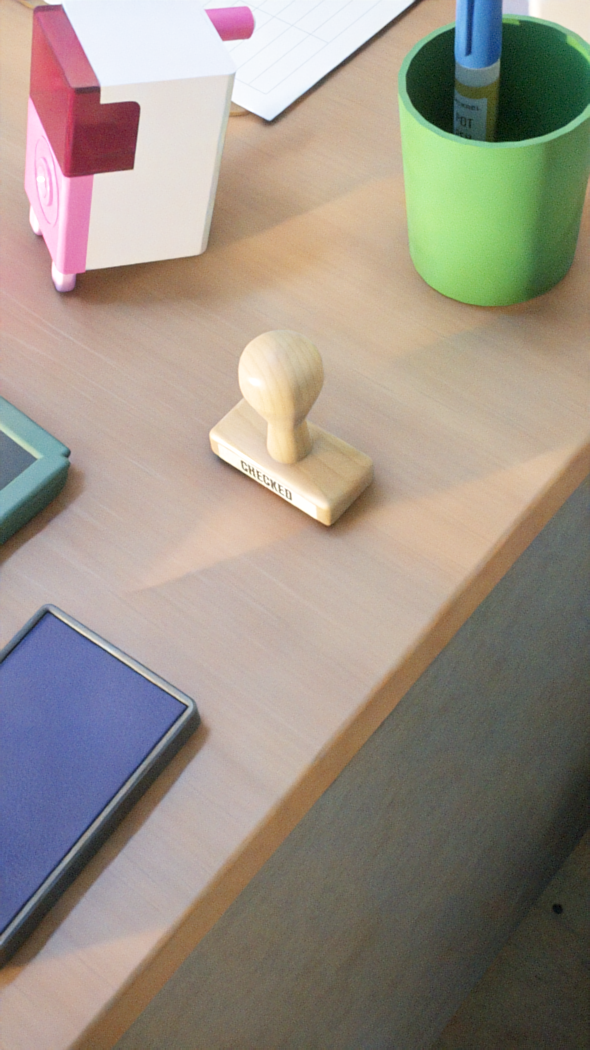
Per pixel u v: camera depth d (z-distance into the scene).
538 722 0.827
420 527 0.564
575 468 0.584
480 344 0.616
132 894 0.488
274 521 0.573
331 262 0.655
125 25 0.607
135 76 0.584
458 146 0.557
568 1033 1.154
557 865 1.118
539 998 1.173
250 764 0.512
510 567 0.635
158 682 0.520
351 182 0.685
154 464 0.597
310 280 0.650
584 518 0.692
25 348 0.644
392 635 0.537
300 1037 0.745
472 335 0.620
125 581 0.564
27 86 0.755
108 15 0.610
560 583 0.716
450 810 0.763
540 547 0.657
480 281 0.614
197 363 0.627
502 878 0.968
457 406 0.598
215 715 0.525
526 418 0.590
